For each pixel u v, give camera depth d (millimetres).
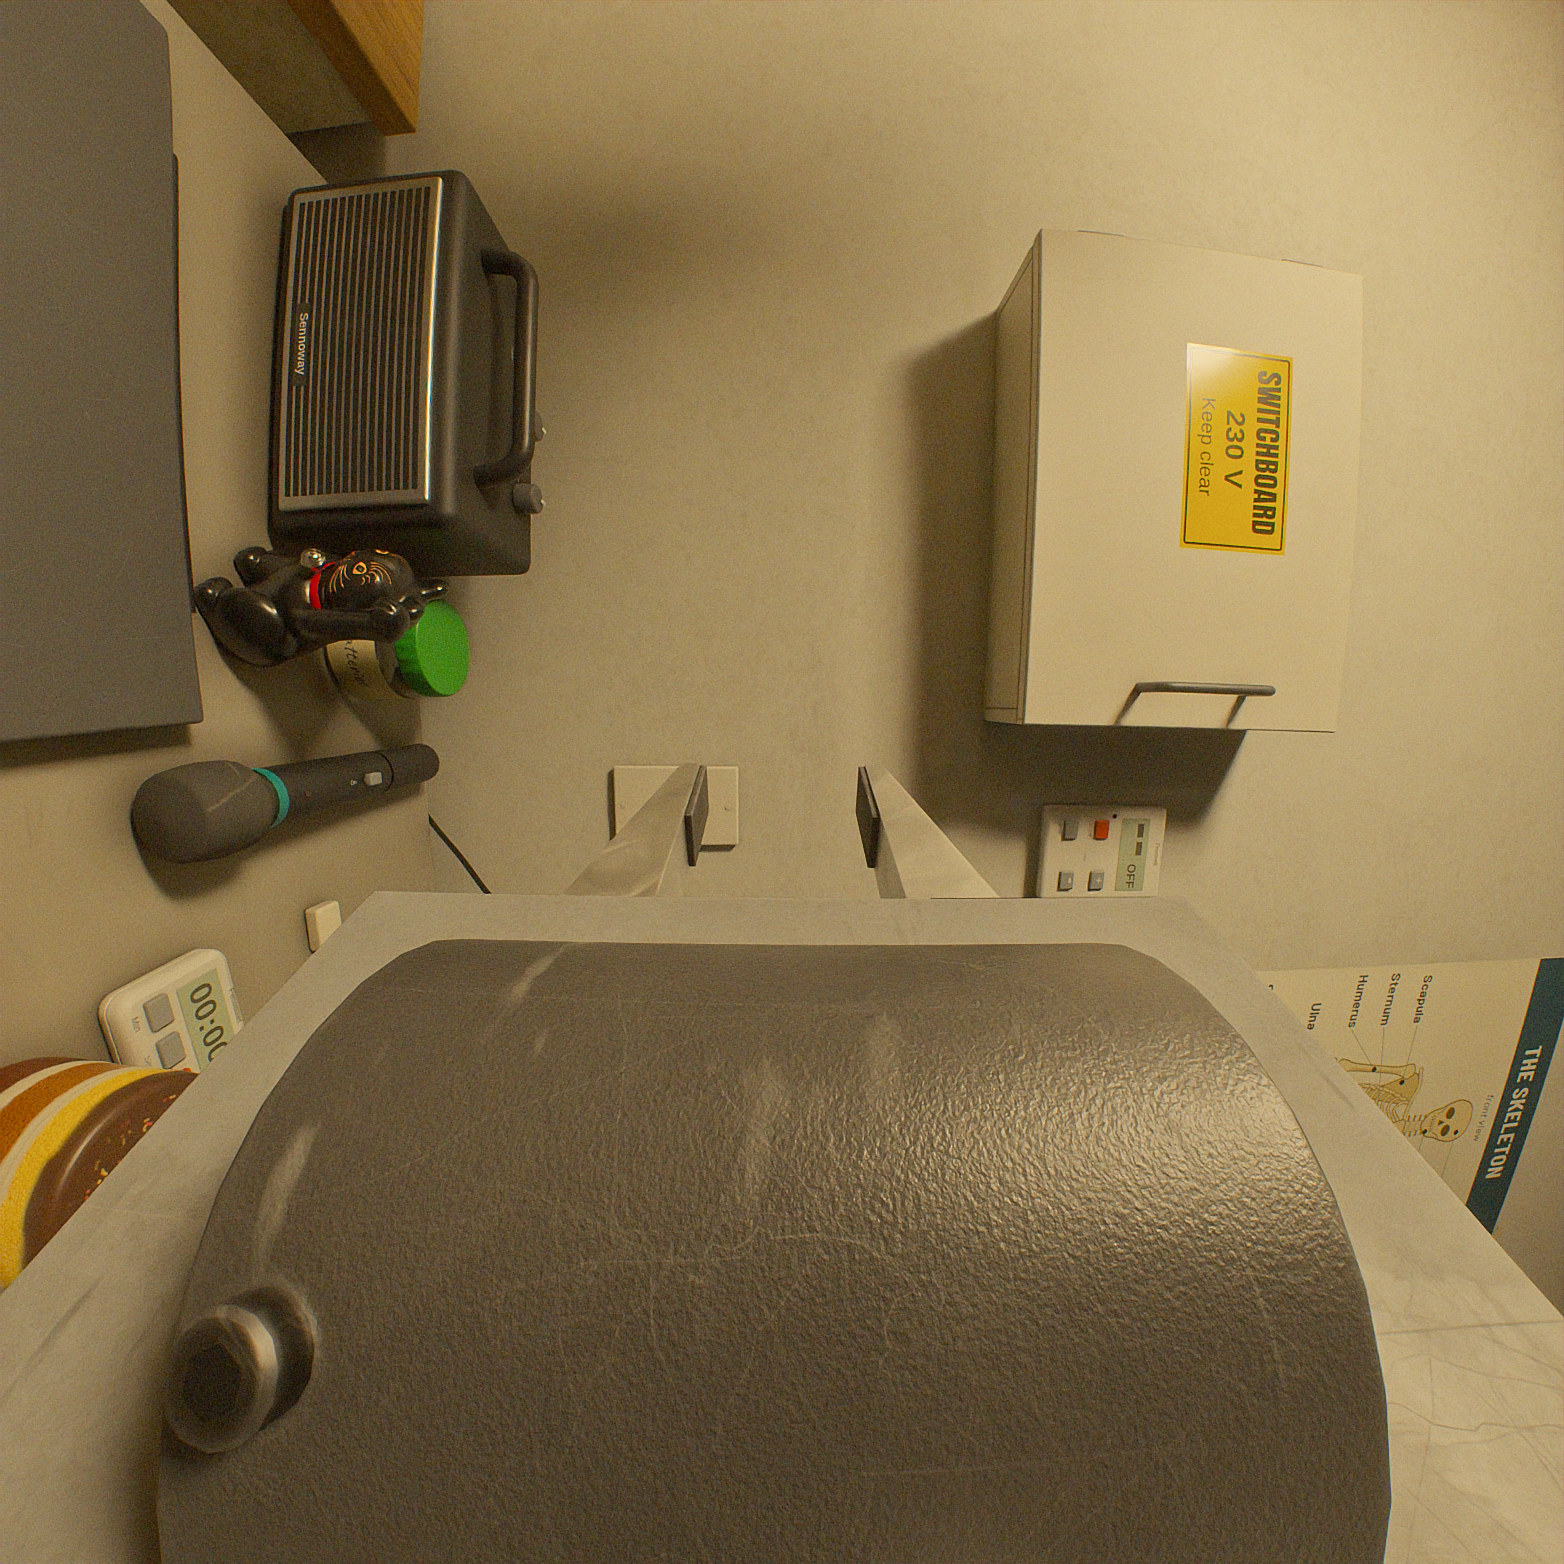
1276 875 546
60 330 182
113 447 209
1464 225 449
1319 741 526
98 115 183
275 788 289
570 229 448
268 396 306
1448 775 533
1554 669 517
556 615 499
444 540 336
